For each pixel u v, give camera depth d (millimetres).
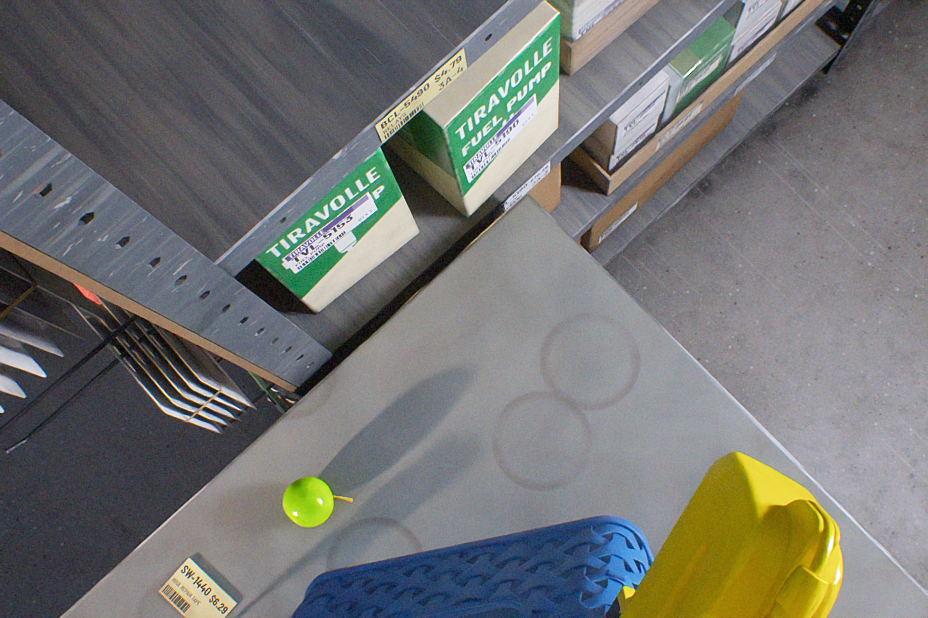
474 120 728
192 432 1700
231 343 677
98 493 1693
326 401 860
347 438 853
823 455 1619
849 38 1603
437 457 845
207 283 577
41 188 563
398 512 839
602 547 513
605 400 843
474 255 873
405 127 787
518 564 525
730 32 1124
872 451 1614
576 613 463
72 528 1686
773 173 1706
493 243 874
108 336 797
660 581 386
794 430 1629
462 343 860
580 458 836
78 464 1704
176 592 839
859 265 1668
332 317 893
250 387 1706
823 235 1681
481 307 864
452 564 547
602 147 1169
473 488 838
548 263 867
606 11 862
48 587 1671
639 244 1701
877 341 1644
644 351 848
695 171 1613
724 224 1696
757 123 1620
